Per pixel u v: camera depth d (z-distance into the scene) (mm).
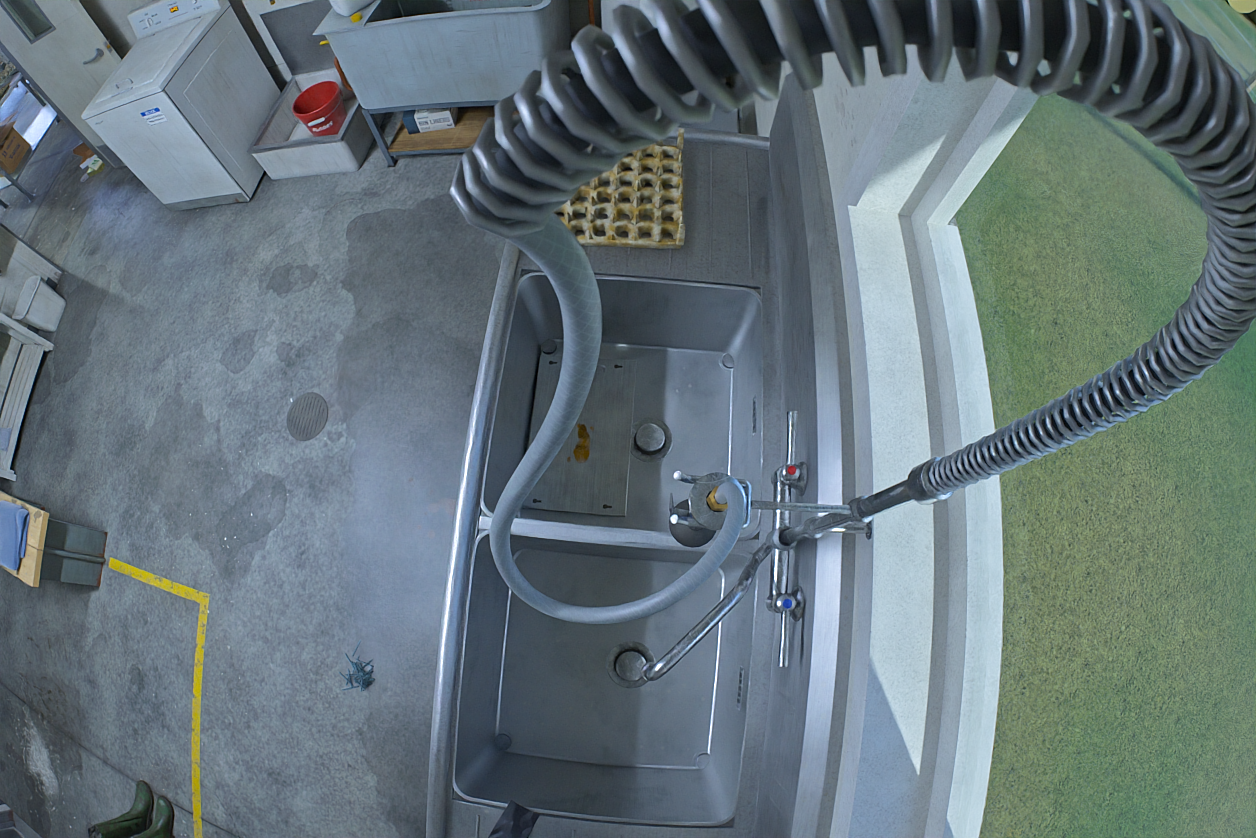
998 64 74
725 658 1129
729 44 74
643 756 1125
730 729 971
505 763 1044
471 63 1828
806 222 945
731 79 2428
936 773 522
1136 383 181
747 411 1205
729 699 1026
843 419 794
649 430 1351
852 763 585
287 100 2386
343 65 1790
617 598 1250
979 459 312
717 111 1668
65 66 1677
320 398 2032
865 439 730
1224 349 123
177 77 1626
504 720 1153
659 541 986
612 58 90
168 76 1572
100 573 1755
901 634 590
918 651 582
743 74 78
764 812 764
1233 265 89
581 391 228
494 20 1630
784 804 681
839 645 688
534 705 1167
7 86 2025
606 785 981
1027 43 59
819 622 721
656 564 1276
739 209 1224
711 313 1260
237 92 2050
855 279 801
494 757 1060
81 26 1471
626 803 889
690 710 1161
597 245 1187
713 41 80
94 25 1523
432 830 784
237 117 2108
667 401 1406
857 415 780
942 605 599
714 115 1661
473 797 828
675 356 1446
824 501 777
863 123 759
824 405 823
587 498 1308
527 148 105
